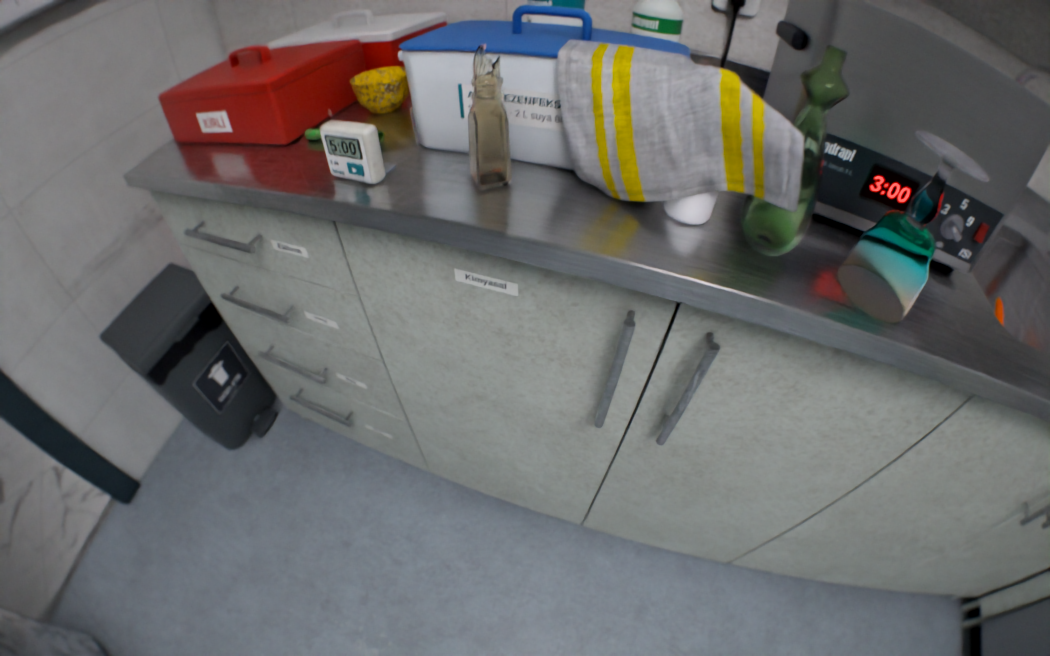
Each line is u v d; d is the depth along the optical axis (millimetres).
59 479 969
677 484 641
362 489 1091
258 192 434
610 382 449
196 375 921
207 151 532
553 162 434
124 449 964
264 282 644
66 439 747
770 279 328
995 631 522
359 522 1027
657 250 348
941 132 258
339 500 1065
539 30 424
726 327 383
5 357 563
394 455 1040
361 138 377
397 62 641
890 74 252
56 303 695
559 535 1021
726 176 323
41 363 670
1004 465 337
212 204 538
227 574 888
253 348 896
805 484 523
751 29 588
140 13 656
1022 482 338
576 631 857
